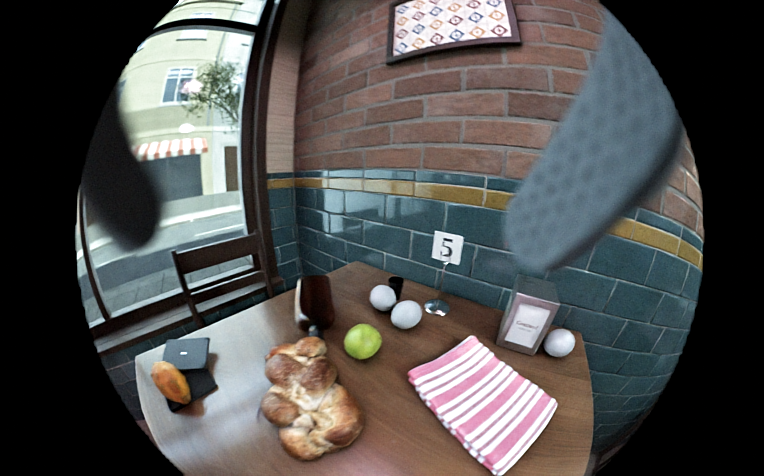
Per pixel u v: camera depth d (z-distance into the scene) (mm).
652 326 196
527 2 209
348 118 650
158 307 490
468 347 340
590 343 337
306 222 950
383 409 240
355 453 167
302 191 916
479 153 440
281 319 417
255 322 390
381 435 197
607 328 303
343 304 502
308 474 125
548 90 296
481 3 276
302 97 782
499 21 280
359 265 733
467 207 491
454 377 287
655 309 195
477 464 141
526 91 330
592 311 333
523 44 284
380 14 452
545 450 126
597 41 149
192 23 240
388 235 664
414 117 511
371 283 615
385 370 315
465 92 414
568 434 132
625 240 262
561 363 279
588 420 135
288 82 747
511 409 208
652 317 201
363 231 731
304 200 920
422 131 510
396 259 668
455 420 204
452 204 513
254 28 522
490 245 477
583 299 346
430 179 533
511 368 279
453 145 475
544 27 226
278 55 643
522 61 304
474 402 235
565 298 377
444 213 535
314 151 800
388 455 168
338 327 418
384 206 646
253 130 730
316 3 586
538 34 247
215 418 153
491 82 367
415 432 202
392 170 597
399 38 445
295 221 1013
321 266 959
